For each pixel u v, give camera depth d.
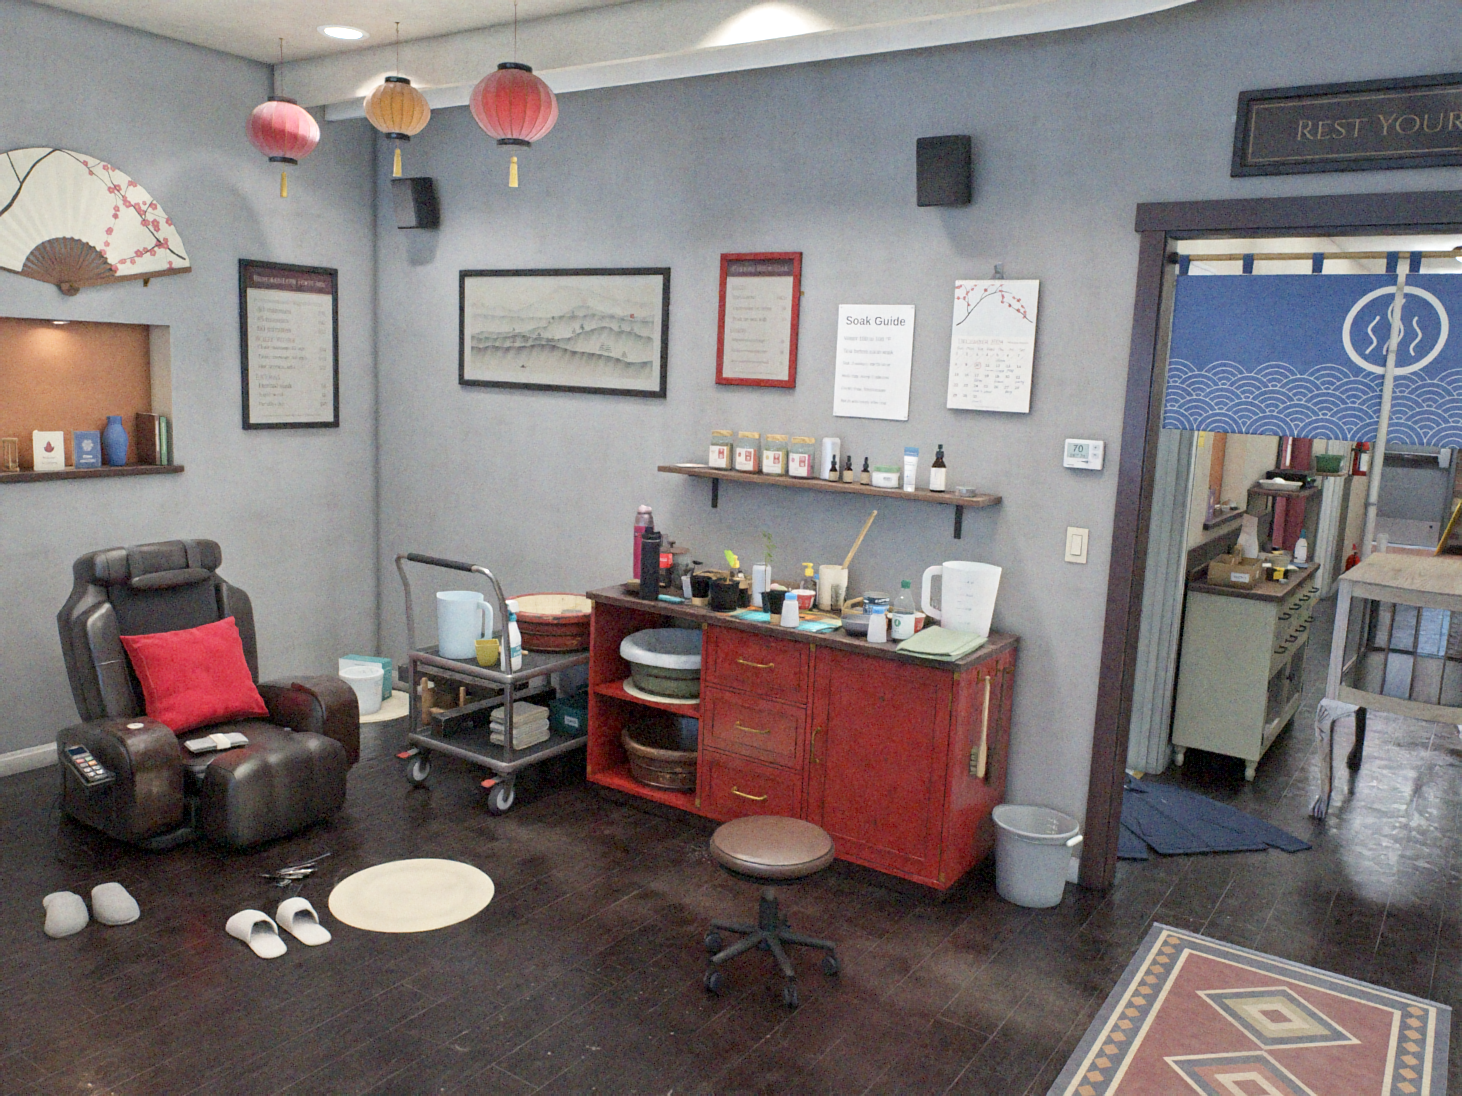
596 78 4.367
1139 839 4.282
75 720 4.662
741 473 4.334
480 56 4.338
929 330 4.014
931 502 4.077
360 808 4.286
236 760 3.812
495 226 5.122
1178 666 5.152
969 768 3.707
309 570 5.494
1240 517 5.932
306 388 5.351
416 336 5.485
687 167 4.513
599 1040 2.894
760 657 3.959
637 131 4.630
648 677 4.297
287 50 4.762
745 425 4.486
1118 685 3.755
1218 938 3.566
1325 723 4.548
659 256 4.634
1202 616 5.019
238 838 3.786
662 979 3.192
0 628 4.385
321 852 3.887
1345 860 4.198
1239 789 4.887
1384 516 12.893
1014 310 3.814
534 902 3.609
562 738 4.602
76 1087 2.627
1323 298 3.374
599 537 4.968
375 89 4.255
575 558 5.059
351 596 5.715
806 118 4.198
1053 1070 2.851
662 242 4.618
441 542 5.536
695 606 4.162
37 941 3.251
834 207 4.171
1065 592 3.839
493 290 5.159
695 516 4.667
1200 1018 3.106
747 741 4.027
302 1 4.073
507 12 4.099
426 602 5.642
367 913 3.482
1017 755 3.994
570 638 4.588
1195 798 4.728
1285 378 3.453
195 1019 2.910
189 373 4.882
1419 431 3.284
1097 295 3.679
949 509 4.042
